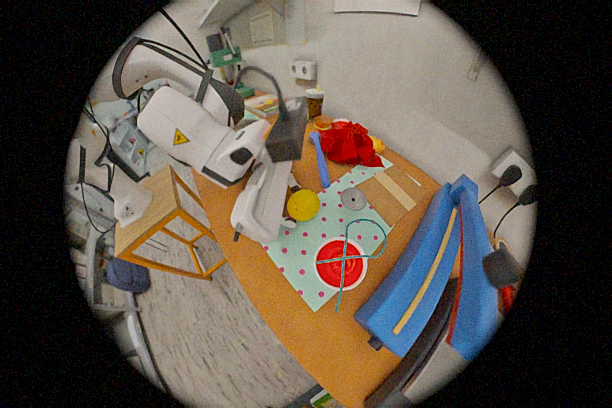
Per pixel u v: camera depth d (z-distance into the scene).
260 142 0.164
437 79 0.247
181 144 0.147
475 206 0.171
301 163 0.449
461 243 0.153
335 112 0.625
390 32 0.248
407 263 0.213
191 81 0.181
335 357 0.177
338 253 0.258
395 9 0.185
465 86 0.199
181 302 0.875
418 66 0.263
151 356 0.547
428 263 0.197
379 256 0.282
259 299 0.241
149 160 2.059
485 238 0.115
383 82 0.377
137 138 1.894
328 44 0.413
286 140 0.114
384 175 0.411
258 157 0.269
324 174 0.395
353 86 0.472
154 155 2.139
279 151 0.125
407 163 0.454
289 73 0.619
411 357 0.143
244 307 0.906
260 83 0.935
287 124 0.130
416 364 0.124
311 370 0.165
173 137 0.138
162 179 0.558
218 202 0.371
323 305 0.234
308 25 0.397
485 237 0.117
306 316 0.224
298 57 0.555
